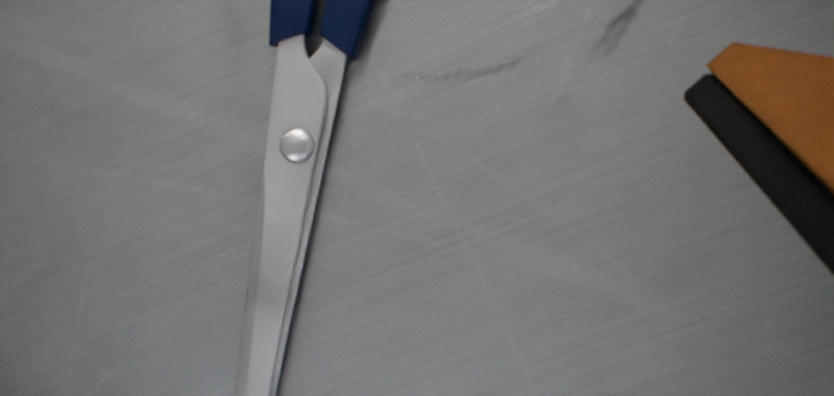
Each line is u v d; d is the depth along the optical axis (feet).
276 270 0.747
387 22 0.746
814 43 0.687
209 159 0.772
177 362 0.775
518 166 0.726
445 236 0.736
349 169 0.751
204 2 0.775
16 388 0.802
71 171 0.795
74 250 0.793
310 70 0.745
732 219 0.697
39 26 0.802
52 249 0.797
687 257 0.702
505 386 0.726
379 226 0.746
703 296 0.700
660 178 0.707
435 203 0.738
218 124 0.771
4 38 0.808
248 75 0.767
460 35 0.736
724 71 0.207
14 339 0.803
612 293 0.712
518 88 0.727
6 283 0.805
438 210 0.737
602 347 0.713
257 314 0.750
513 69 0.728
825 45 0.686
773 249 0.691
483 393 0.729
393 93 0.745
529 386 0.723
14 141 0.805
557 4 0.722
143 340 0.781
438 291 0.736
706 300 0.699
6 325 0.804
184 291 0.775
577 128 0.718
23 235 0.802
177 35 0.779
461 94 0.735
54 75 0.799
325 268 0.753
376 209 0.746
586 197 0.717
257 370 0.749
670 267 0.705
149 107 0.782
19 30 0.806
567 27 0.721
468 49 0.734
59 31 0.799
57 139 0.798
